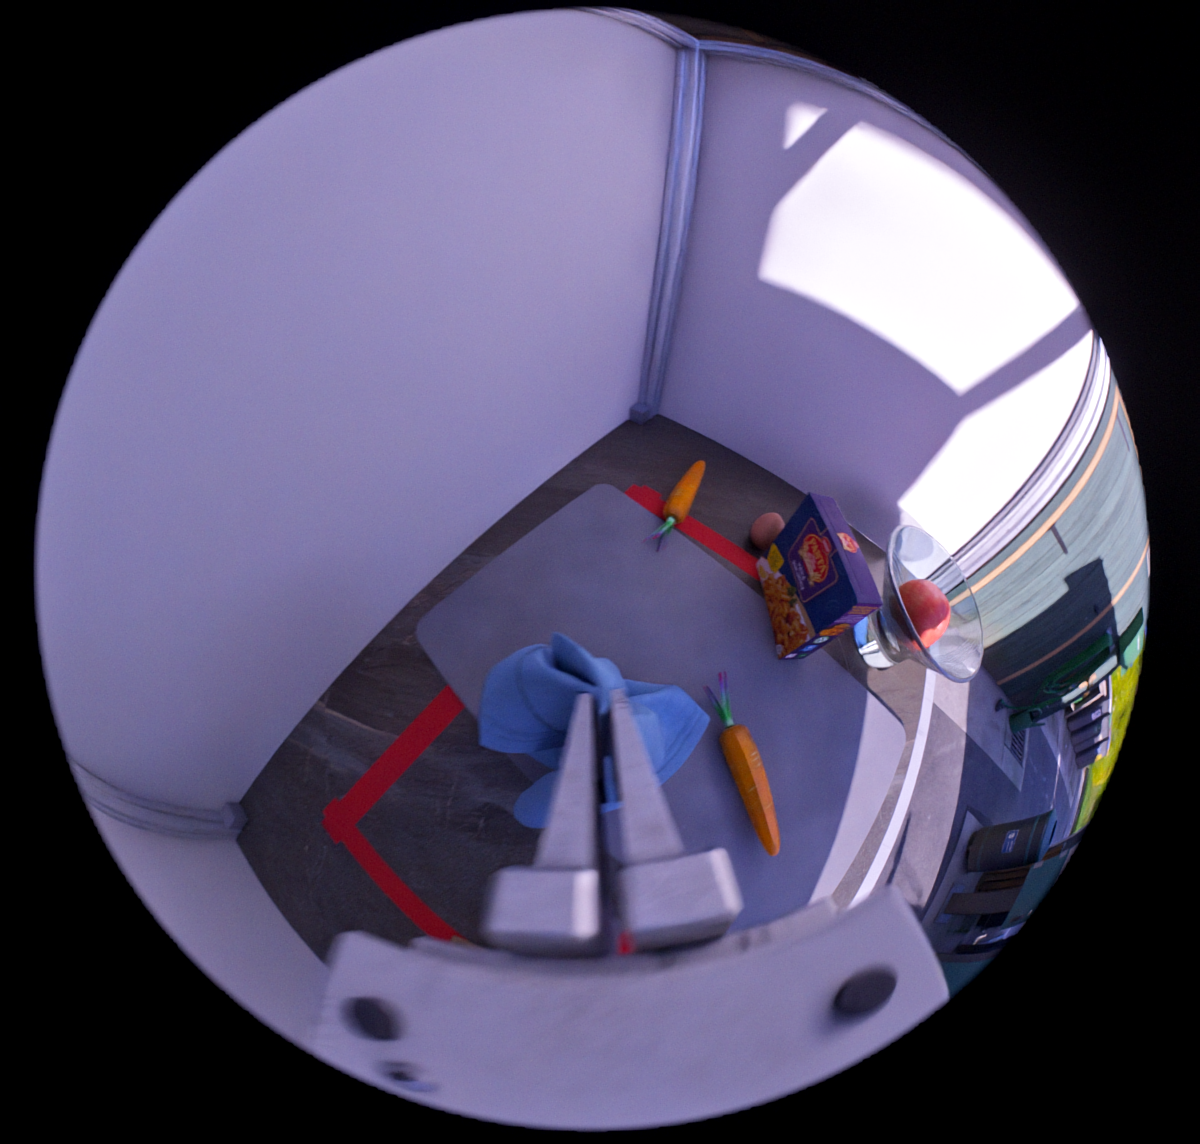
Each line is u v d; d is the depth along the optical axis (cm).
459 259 16.0
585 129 10.9
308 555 20.3
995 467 19.0
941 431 23.7
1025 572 64.2
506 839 22.4
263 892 11.3
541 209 16.7
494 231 16.0
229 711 16.2
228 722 16.2
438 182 9.8
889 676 30.2
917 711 27.2
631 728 6.9
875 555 40.6
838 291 22.5
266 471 14.1
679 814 23.7
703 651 32.2
